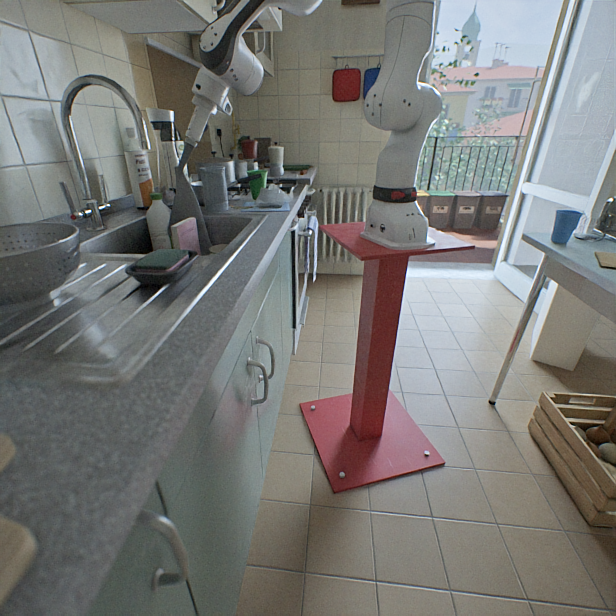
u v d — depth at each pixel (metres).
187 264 0.628
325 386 1.673
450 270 3.029
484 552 1.006
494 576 0.952
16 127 0.824
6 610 0.192
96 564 0.227
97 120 1.098
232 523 0.723
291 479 1.226
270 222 1.015
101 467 0.274
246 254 0.751
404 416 1.475
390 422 1.445
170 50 1.415
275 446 1.355
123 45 1.213
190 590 0.506
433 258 3.333
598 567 0.968
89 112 1.062
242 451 0.783
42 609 0.192
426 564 0.980
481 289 2.673
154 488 0.382
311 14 2.198
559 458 1.211
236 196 1.433
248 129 2.544
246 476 0.835
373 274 1.054
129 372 0.377
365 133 2.468
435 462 1.268
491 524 1.078
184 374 0.379
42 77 0.890
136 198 1.154
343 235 1.022
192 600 0.520
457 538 1.042
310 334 2.105
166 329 0.459
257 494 0.986
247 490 0.853
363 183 2.626
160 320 0.485
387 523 1.084
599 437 1.302
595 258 0.997
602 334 2.068
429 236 1.003
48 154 0.918
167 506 0.416
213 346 0.439
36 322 0.495
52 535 0.228
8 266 0.455
